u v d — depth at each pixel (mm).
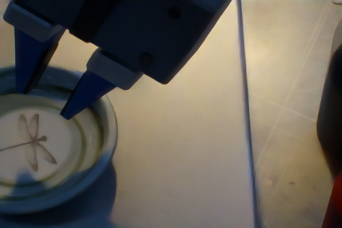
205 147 470
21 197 449
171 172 464
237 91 486
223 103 483
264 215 545
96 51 395
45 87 480
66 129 471
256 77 592
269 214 545
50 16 387
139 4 368
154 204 456
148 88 490
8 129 473
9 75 477
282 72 593
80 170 455
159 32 372
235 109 480
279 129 573
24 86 433
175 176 463
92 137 464
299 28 609
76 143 466
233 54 497
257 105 582
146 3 366
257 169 560
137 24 373
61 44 507
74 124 471
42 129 471
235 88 487
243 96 484
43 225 454
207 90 487
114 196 460
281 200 549
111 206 457
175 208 454
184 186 460
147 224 451
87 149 462
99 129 463
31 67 421
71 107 429
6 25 515
